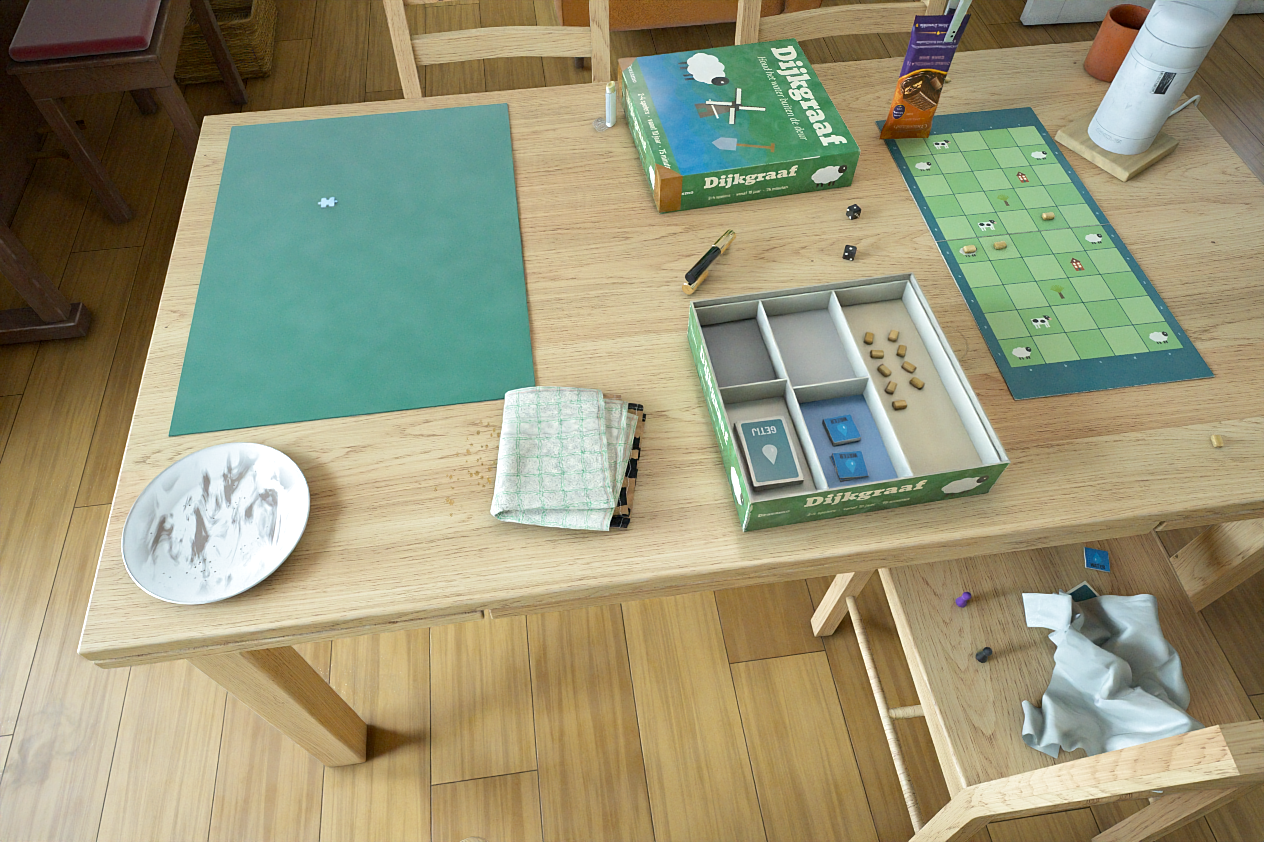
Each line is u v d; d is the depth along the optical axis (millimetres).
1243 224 1191
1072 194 1225
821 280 1132
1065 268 1139
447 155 1281
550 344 1069
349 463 969
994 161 1268
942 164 1264
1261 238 1174
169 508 929
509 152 1284
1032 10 2778
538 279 1135
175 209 2326
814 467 913
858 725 1528
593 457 936
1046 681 1117
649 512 931
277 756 1501
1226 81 2649
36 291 1924
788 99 1256
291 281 1131
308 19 2872
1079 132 1283
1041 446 978
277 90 2640
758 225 1193
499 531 918
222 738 1519
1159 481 951
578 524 894
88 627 857
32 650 1613
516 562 897
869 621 1640
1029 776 879
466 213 1206
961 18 1124
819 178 1214
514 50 1590
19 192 2272
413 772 1484
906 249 1165
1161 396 1019
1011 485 949
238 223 1196
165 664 1597
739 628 1633
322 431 994
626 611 1654
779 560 898
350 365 1048
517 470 922
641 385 1032
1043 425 995
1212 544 1291
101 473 1839
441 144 1296
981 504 935
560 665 1593
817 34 1626
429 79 2671
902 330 1049
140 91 2509
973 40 2785
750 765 1489
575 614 1650
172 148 2478
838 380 1004
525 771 1485
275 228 1190
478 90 2636
